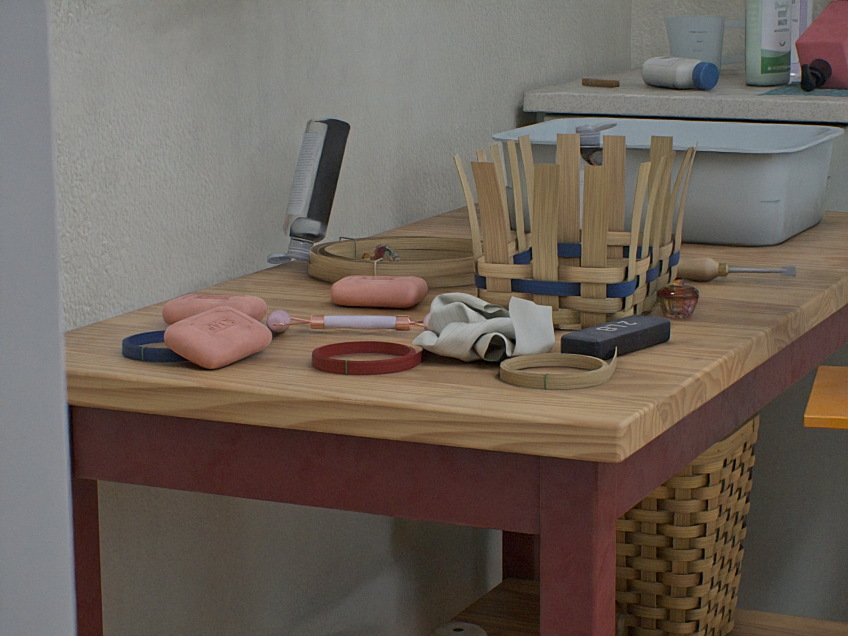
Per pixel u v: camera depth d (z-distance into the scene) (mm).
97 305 2100
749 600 3028
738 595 3034
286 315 1989
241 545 2406
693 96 2923
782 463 2971
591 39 3326
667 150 2179
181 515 2279
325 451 1790
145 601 2224
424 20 2753
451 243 2389
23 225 245
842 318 2449
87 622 1944
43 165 247
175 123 2209
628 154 2520
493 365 1848
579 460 1681
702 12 3439
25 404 248
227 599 2385
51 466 254
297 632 2549
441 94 2819
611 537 1721
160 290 2206
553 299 1990
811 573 2982
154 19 2158
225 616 2384
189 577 2304
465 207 2848
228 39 2297
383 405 1713
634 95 2957
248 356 1893
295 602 2538
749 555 3016
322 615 2607
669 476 1885
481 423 1678
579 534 1692
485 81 2952
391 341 1955
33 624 253
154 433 1860
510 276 1998
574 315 1989
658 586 2594
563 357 1837
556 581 1708
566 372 1818
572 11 3241
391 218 2705
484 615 2838
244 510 2406
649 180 2182
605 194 1940
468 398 1723
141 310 2118
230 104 2311
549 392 1743
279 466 1812
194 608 2319
